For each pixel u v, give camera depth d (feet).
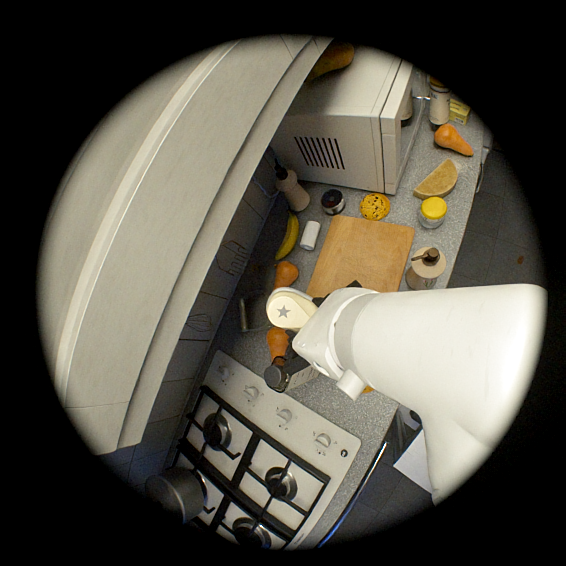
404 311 0.391
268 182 2.382
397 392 0.380
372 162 1.685
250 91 0.662
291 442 1.887
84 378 0.532
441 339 0.291
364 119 1.326
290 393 2.008
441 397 0.278
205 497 2.075
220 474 2.032
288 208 2.451
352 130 1.460
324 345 0.653
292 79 0.801
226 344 2.393
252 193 2.244
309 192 2.388
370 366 0.440
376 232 1.937
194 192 0.648
